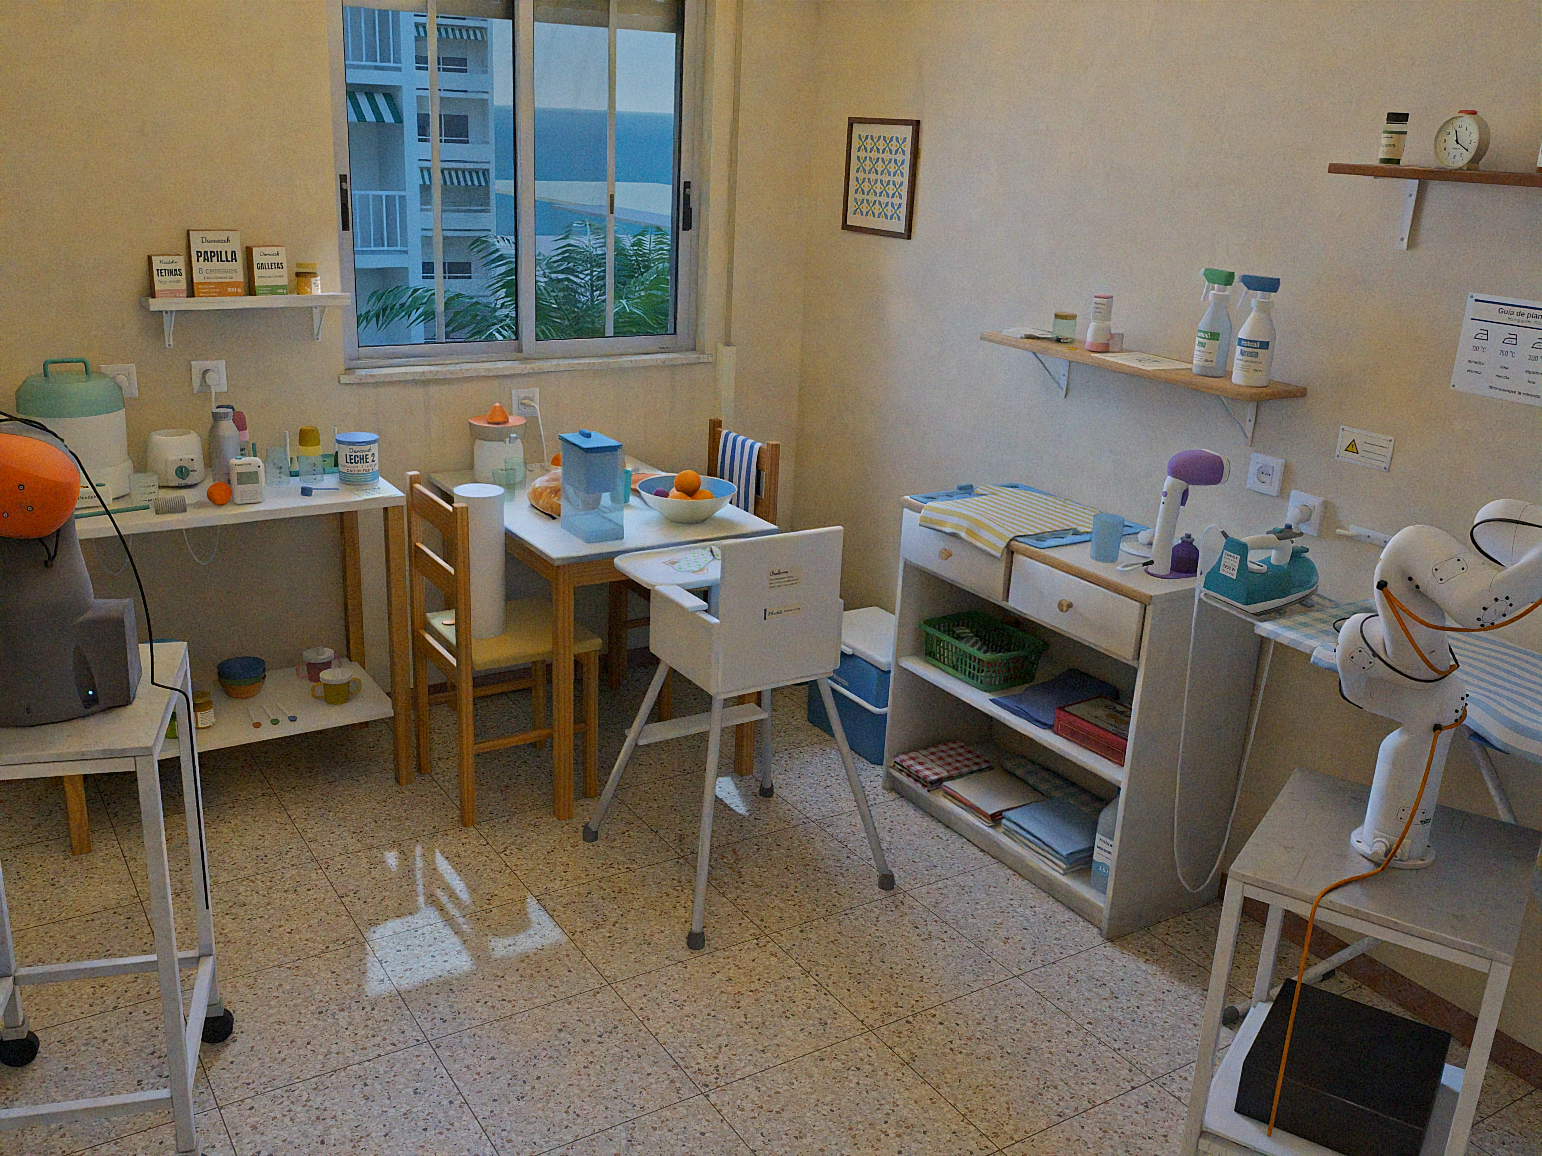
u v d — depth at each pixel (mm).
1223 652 3145
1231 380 3071
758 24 4231
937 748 3900
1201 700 3153
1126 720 3278
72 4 3272
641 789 3840
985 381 3907
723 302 4450
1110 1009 2973
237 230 3552
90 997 2854
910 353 4173
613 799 3777
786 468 4775
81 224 3416
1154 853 3229
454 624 3682
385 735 4092
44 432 2115
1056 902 3375
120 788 3710
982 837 3599
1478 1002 2880
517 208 4095
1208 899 3406
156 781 2113
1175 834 3114
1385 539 2914
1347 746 3065
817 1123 2594
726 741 4159
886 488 4364
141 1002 2847
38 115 3301
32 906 3160
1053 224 3604
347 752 3975
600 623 4557
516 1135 2528
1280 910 2585
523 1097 2625
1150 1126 2627
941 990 3010
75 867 3325
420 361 4037
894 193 4122
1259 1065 2307
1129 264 3407
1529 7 2529
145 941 3050
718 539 3616
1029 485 3812
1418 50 2716
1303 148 2959
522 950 3082
